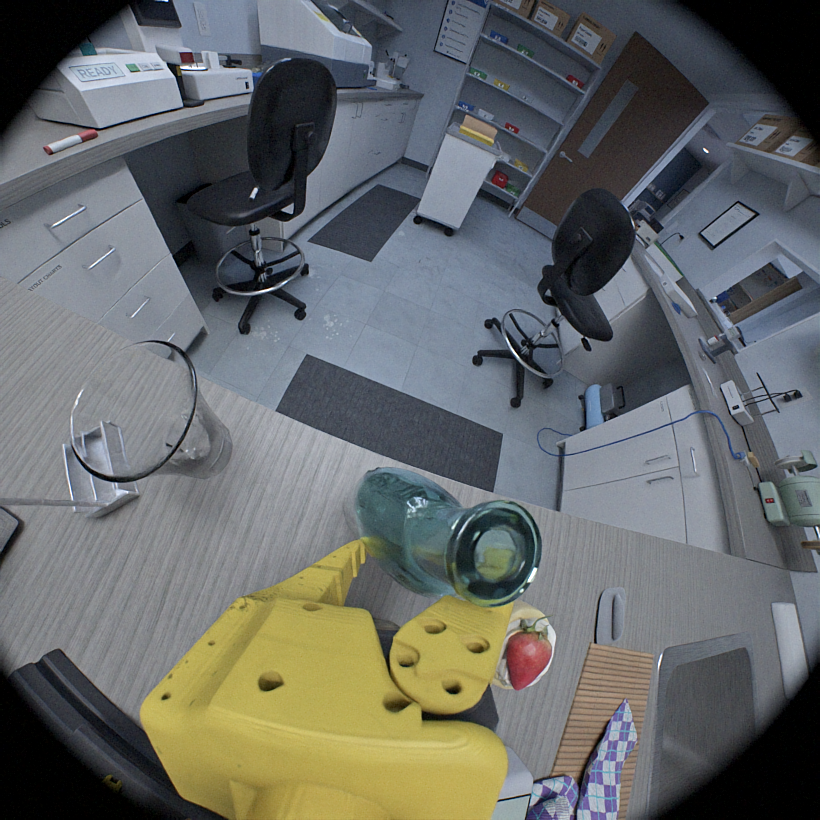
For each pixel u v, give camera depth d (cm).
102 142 29.1
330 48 72.1
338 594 7.9
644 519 70.6
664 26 82.0
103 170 32.9
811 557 39.1
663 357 126.5
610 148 162.5
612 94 125.2
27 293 15.5
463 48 138.3
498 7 98.0
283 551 16.9
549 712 15.3
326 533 18.4
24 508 10.3
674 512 60.6
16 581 8.5
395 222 189.1
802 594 38.0
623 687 17.4
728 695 23.5
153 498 14.9
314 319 131.4
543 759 13.1
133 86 30.5
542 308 198.1
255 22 65.0
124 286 53.1
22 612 8.0
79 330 16.7
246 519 17.0
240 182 71.3
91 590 10.5
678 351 117.3
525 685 11.8
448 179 152.7
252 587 15.0
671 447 70.4
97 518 12.5
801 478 41.6
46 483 11.6
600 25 89.5
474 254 200.5
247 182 72.3
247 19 61.5
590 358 155.4
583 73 128.4
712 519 48.1
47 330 15.3
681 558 28.0
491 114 184.1
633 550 25.7
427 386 134.4
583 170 191.6
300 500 18.9
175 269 70.5
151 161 70.0
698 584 27.1
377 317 142.9
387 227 182.7
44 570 9.6
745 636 25.6
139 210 46.4
